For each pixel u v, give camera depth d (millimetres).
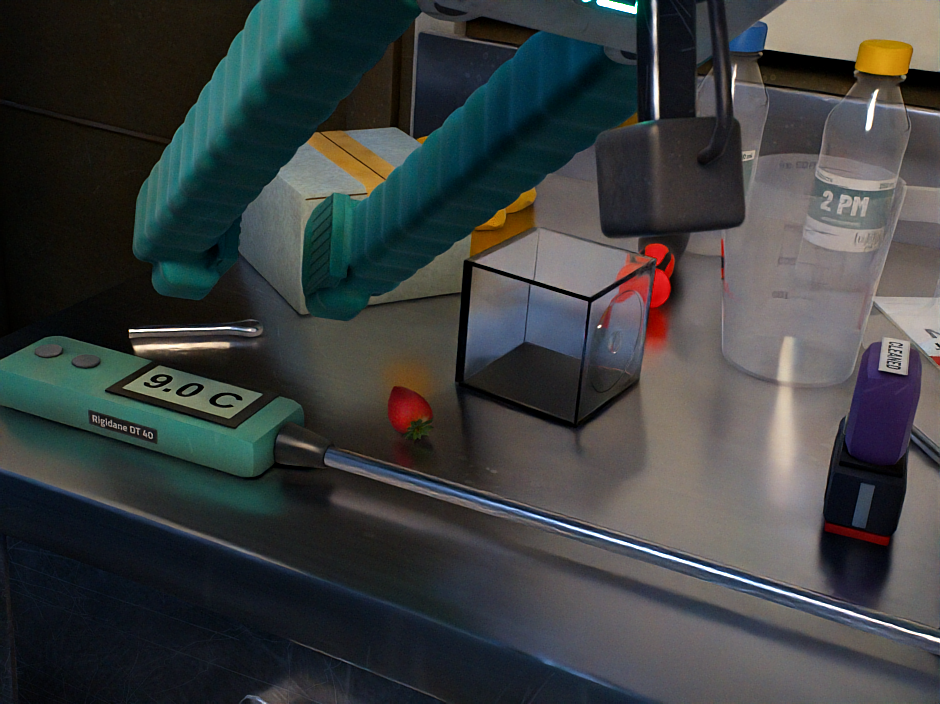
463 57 1098
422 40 1109
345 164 819
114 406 632
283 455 618
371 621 546
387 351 759
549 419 695
